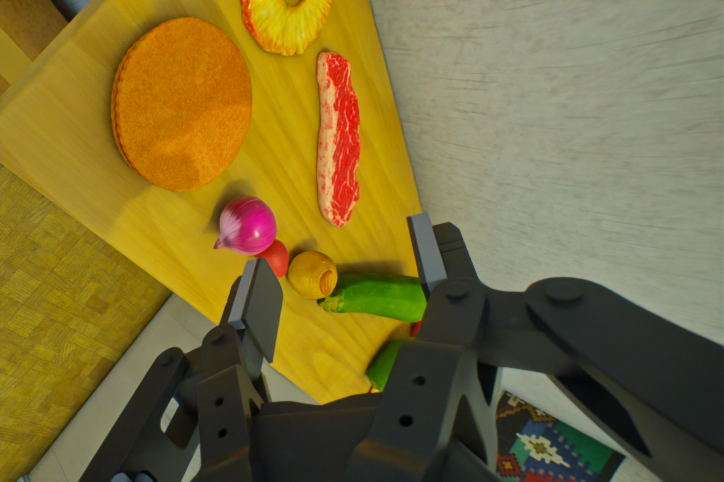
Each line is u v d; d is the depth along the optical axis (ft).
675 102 0.795
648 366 0.241
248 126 0.794
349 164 1.056
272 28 0.774
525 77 0.857
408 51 0.984
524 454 2.492
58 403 4.223
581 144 0.912
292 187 1.006
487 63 0.879
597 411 0.288
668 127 0.828
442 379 0.261
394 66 1.051
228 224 0.819
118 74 0.616
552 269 1.319
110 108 0.653
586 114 0.857
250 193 0.922
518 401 2.613
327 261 1.062
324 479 0.267
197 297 0.942
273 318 0.509
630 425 0.280
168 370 0.430
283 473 0.284
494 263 1.506
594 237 1.111
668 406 0.228
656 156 0.875
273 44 0.788
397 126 1.196
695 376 0.235
